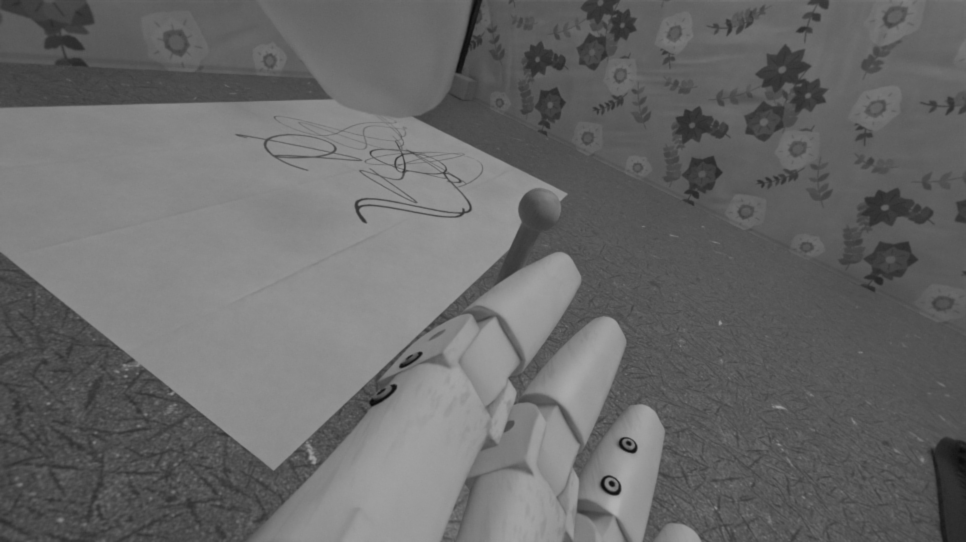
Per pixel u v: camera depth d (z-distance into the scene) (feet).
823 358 1.130
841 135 1.797
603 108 2.197
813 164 1.876
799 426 0.823
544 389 0.235
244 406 0.478
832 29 1.694
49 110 0.852
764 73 1.842
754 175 1.993
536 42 2.235
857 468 0.774
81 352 0.467
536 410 0.215
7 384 0.416
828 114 1.792
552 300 0.242
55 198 0.651
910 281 1.863
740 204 2.062
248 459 0.433
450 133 1.739
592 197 1.664
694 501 0.583
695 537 0.259
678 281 1.237
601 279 1.071
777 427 0.796
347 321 0.644
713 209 2.125
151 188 0.753
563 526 0.179
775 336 1.144
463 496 0.478
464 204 1.171
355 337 0.622
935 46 1.582
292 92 1.483
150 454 0.407
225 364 0.513
